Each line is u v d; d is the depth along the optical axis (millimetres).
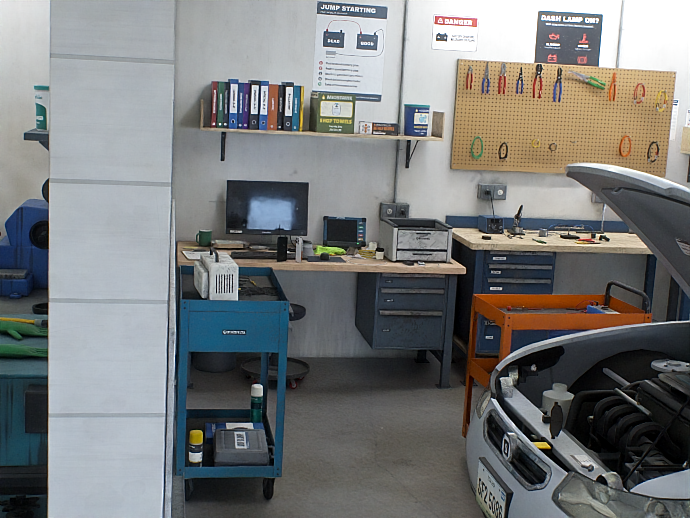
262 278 4963
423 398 6054
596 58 6780
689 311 6532
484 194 6757
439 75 6633
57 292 1733
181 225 6536
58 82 1673
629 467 3159
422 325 6192
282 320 4288
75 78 1676
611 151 6871
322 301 6772
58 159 1695
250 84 6206
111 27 1672
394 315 6153
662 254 4057
